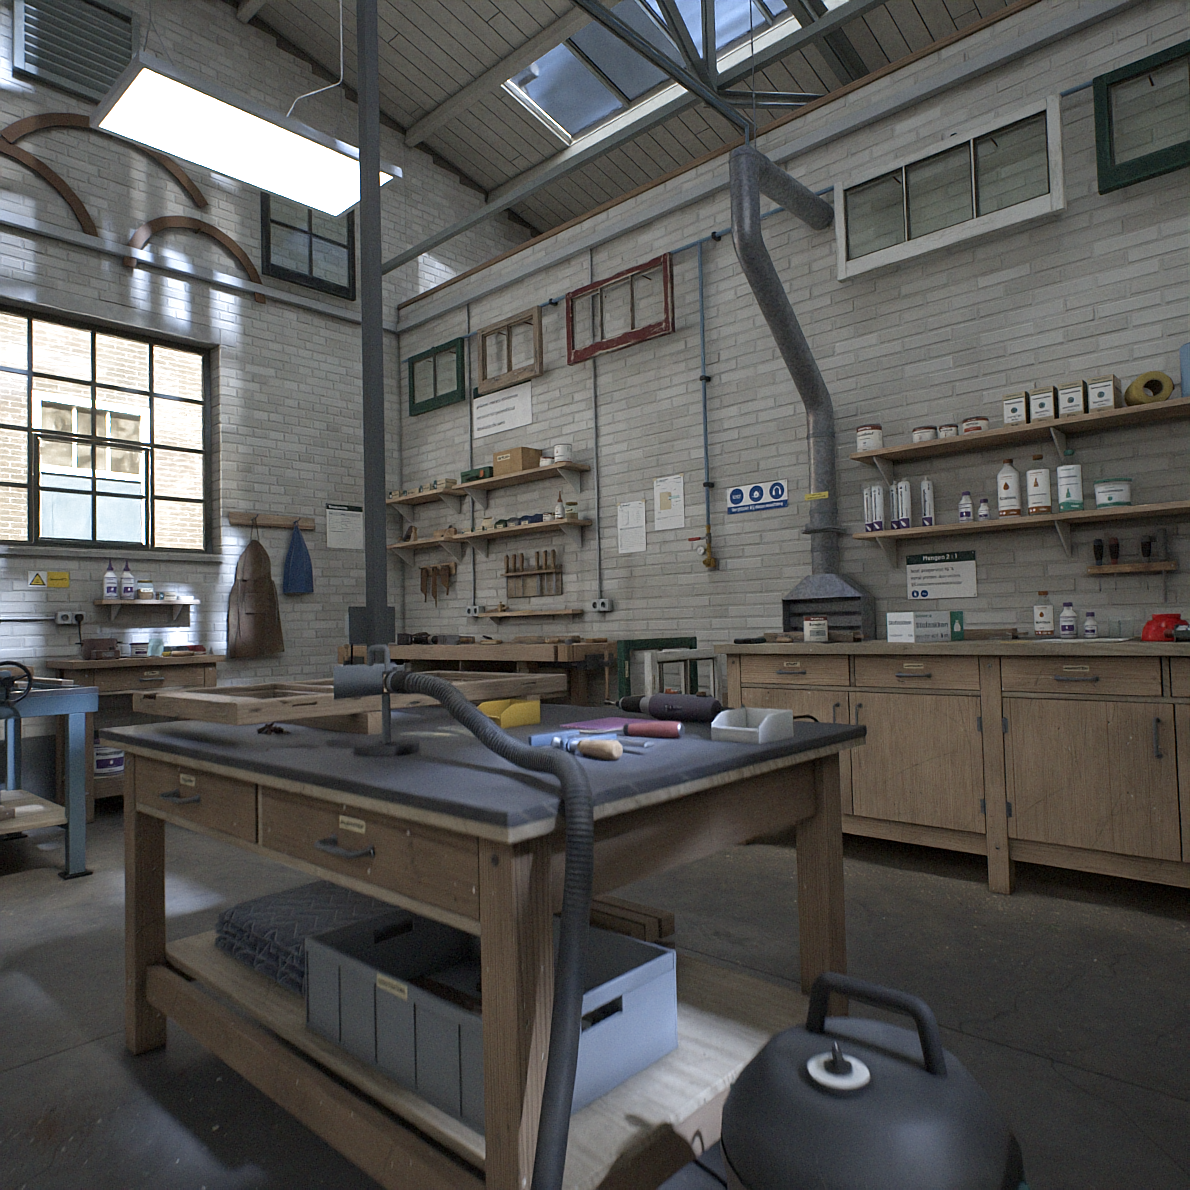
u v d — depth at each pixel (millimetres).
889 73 3852
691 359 4613
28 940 2717
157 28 5299
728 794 1451
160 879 2009
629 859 1252
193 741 1738
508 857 1064
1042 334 3407
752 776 1509
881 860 3364
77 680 4420
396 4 5561
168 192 5307
